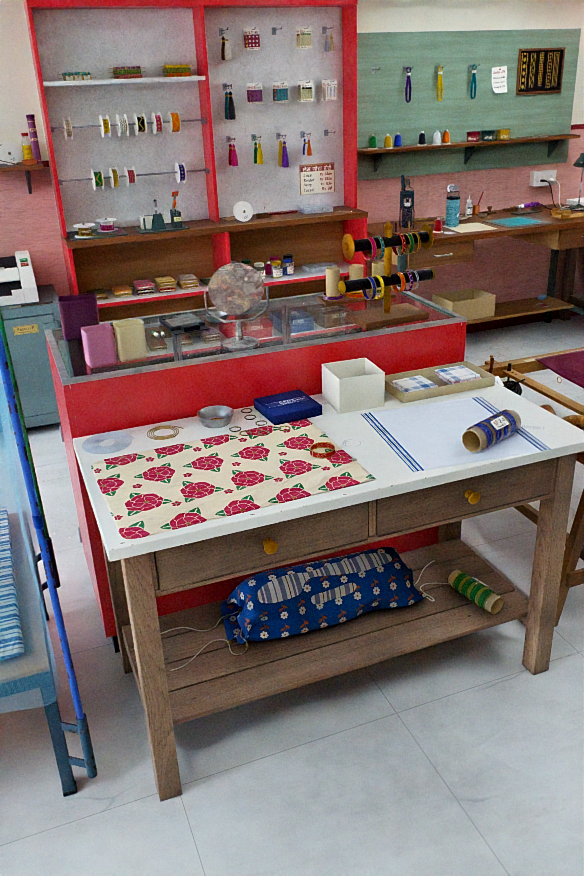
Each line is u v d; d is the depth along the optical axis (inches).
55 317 144.95
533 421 79.33
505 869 66.61
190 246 166.41
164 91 152.38
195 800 74.08
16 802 74.58
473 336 199.41
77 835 71.07
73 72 145.35
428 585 91.95
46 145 148.45
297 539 68.24
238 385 85.14
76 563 111.37
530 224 170.54
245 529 64.19
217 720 83.21
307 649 82.44
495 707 83.52
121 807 73.65
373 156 173.34
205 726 82.50
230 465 72.55
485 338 197.59
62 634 66.07
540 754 77.61
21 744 81.12
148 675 67.72
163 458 74.40
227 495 67.36
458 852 68.21
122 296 156.73
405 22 165.29
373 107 169.06
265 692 76.92
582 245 176.00
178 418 84.01
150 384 81.34
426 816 71.61
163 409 82.96
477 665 89.49
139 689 78.94
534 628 85.59
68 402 78.84
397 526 71.92
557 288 207.13
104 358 81.37
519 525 116.49
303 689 86.96
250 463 72.79
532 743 78.90
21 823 72.44
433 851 68.38
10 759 79.37
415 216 183.59
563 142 189.91
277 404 82.84
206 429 80.35
